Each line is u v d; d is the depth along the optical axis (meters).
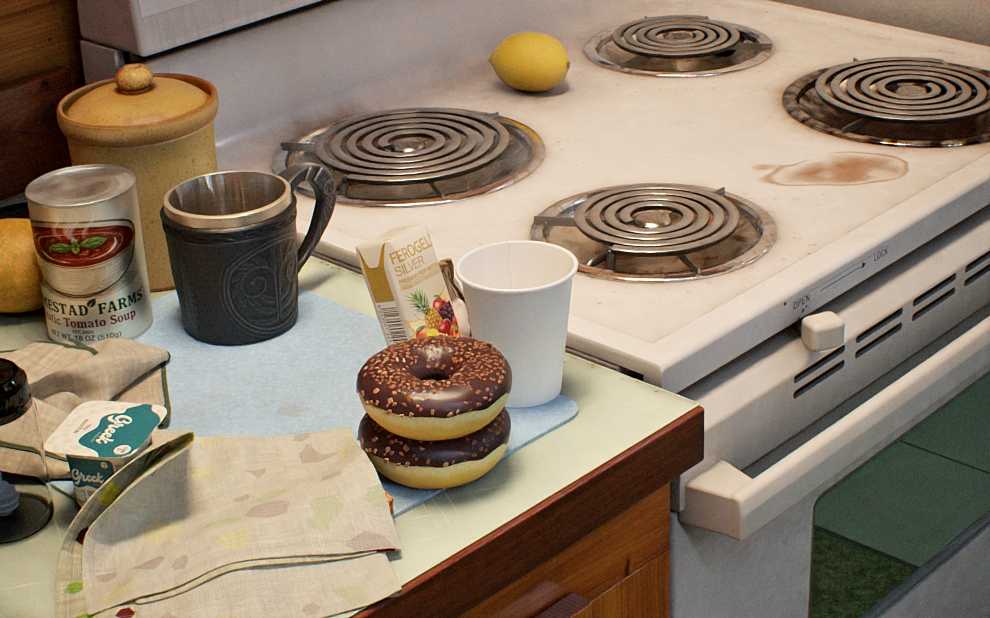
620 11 1.992
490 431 1.116
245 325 1.307
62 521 1.113
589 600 1.223
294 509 1.069
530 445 1.171
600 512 1.152
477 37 1.859
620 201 1.477
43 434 1.178
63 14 1.632
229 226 1.272
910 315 1.448
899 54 1.835
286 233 1.300
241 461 1.142
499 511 1.100
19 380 1.071
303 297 1.385
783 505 1.287
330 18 1.731
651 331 1.294
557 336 1.194
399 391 1.088
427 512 1.103
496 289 1.163
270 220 1.283
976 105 1.651
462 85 1.807
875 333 1.413
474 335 1.203
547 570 1.179
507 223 1.485
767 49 1.855
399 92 1.778
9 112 1.592
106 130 1.349
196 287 1.299
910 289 1.444
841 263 1.376
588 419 1.198
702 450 1.219
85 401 1.231
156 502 1.110
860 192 1.508
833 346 1.327
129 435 1.095
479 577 1.078
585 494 1.134
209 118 1.388
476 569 1.074
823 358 1.372
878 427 1.362
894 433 1.495
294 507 1.071
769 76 1.789
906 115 1.635
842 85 1.787
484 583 1.083
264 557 1.029
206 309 1.304
